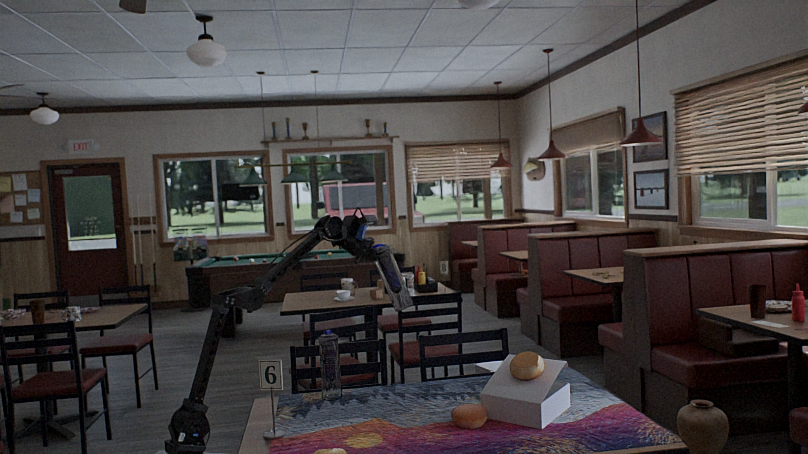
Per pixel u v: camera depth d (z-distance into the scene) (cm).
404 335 635.5
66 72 638.5
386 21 513.1
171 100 839.0
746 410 345.1
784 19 405.0
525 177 916.1
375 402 209.0
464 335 264.7
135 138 861.0
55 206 858.0
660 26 542.7
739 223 471.1
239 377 513.5
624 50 610.3
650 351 371.1
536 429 178.4
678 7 516.9
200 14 468.2
